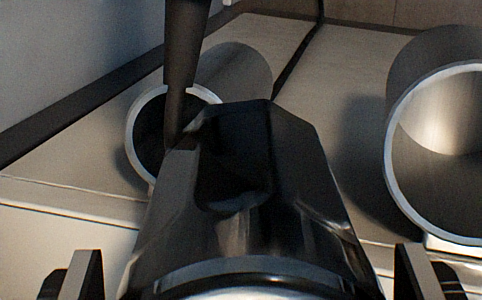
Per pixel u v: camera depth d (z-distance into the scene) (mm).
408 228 414
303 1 1213
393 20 1193
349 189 461
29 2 511
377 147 552
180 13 308
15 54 502
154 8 800
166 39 313
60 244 387
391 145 368
